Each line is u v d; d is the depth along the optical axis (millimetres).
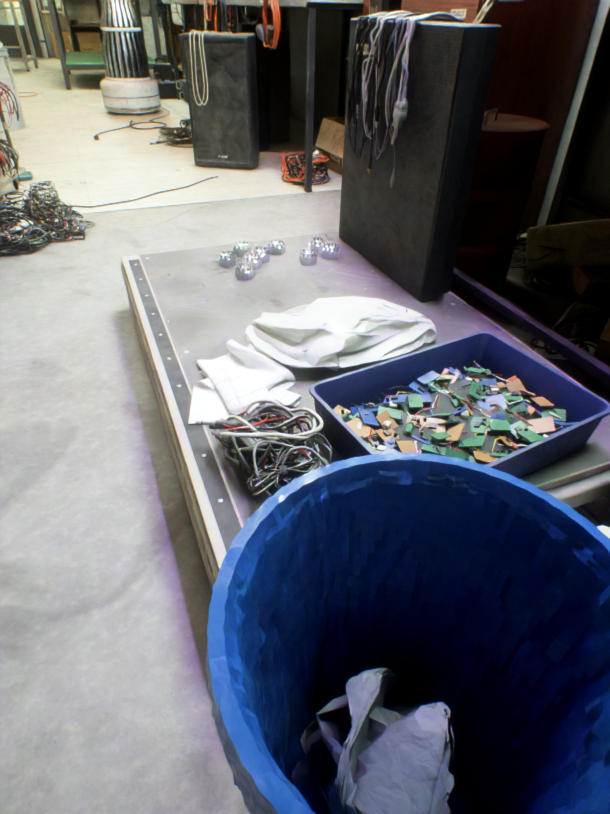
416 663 649
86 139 3595
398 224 1326
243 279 1395
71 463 1074
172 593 842
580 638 441
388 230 1377
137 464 1075
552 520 453
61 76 6560
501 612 530
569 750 439
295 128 4066
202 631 792
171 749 666
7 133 2450
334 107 3743
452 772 639
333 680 656
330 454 805
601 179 1940
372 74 1275
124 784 635
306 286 1376
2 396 1250
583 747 421
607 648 408
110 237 2108
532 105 1929
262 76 3168
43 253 1962
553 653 474
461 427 850
